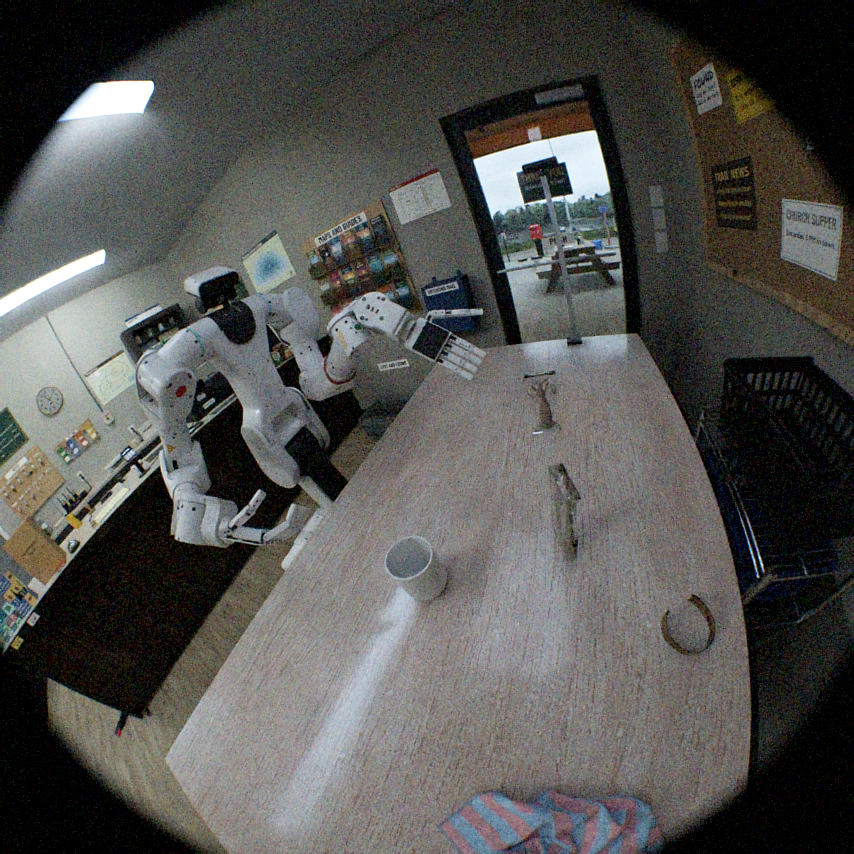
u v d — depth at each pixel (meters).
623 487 0.494
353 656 0.399
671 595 0.309
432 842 0.146
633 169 0.956
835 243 0.192
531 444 0.686
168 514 1.287
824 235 0.213
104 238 1.288
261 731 0.298
